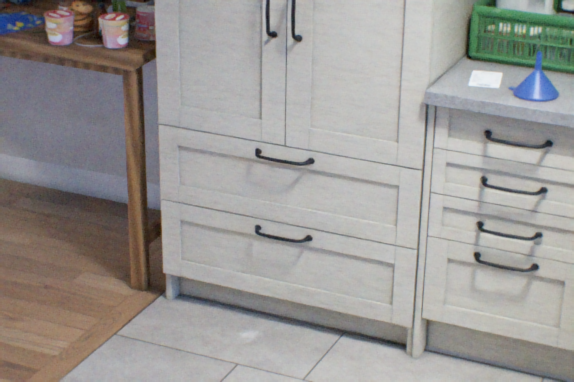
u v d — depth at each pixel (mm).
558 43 3709
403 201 3798
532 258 3718
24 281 4421
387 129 3732
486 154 3643
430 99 3597
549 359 3906
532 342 3905
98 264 4536
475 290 3842
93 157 4960
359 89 3716
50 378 3890
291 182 3931
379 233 3874
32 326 4157
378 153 3766
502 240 3732
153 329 4150
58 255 4592
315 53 3724
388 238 3868
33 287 4384
